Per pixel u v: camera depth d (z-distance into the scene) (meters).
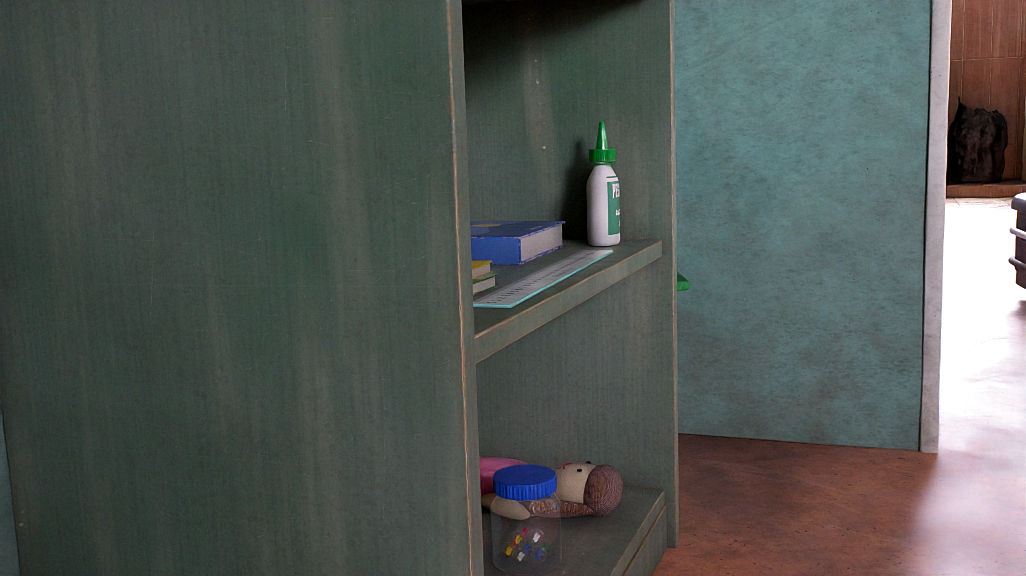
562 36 1.075
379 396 0.568
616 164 1.075
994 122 6.173
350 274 0.563
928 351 1.395
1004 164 6.256
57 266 0.637
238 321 0.594
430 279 0.545
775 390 1.481
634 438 1.114
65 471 0.661
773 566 1.066
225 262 0.591
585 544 0.967
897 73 1.360
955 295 2.683
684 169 1.481
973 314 2.411
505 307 0.680
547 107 1.092
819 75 1.396
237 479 0.612
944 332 2.214
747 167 1.449
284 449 0.596
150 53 0.588
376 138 0.544
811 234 1.431
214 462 0.616
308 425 0.588
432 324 0.549
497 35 1.100
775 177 1.437
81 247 0.628
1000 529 1.143
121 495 0.647
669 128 1.049
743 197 1.458
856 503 1.235
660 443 1.104
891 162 1.380
